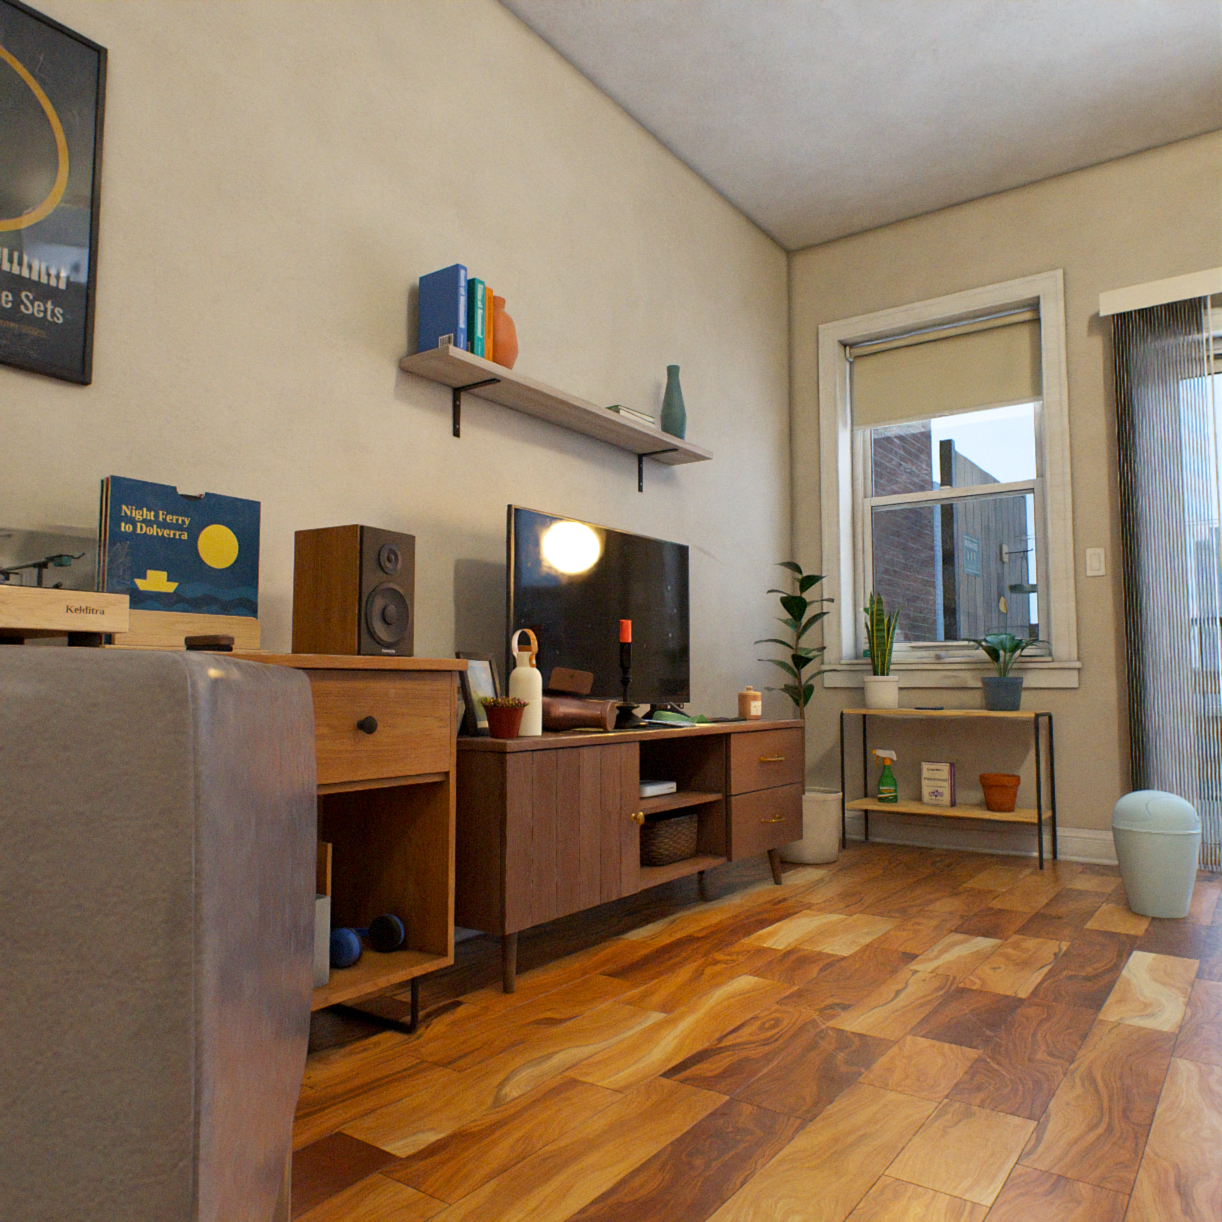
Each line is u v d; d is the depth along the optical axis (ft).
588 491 10.610
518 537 8.524
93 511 6.144
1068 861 12.352
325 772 5.602
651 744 10.298
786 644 12.728
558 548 8.993
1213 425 11.456
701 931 8.852
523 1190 4.321
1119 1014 6.625
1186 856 9.270
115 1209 1.330
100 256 6.254
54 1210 1.314
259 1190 1.914
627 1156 4.632
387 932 6.444
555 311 10.258
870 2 9.725
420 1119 5.027
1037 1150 4.692
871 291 14.524
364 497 7.985
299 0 7.660
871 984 7.288
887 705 13.201
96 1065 1.339
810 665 14.733
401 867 6.662
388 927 6.443
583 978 7.444
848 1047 6.023
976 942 8.474
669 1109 5.145
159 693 1.421
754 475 14.043
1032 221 13.210
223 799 1.543
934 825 13.451
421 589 8.472
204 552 6.161
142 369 6.454
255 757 1.877
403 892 6.635
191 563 6.084
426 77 8.805
